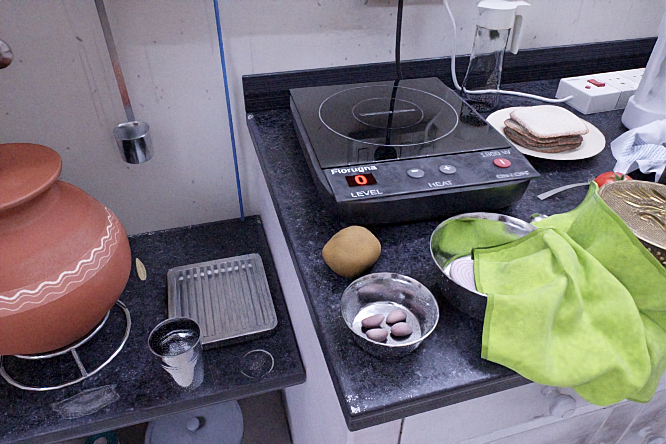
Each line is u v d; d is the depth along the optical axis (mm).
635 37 1060
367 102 794
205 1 781
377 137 698
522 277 491
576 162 769
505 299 453
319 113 758
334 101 796
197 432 980
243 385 717
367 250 544
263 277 867
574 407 534
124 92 818
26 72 769
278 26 836
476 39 848
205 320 809
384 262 578
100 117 842
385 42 907
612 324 474
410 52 932
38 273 583
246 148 956
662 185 579
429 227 633
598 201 531
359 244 541
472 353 475
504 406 557
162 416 702
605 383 463
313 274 561
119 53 791
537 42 998
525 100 959
